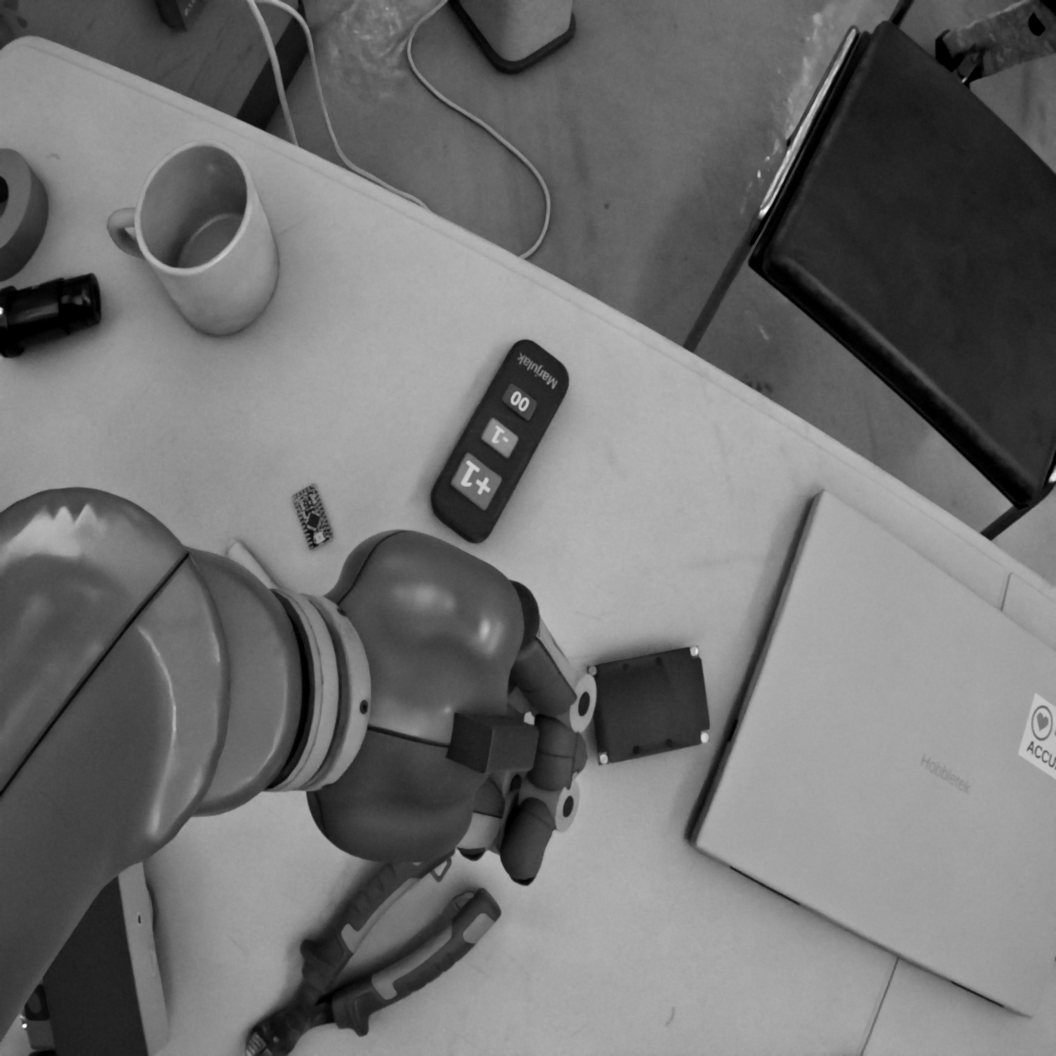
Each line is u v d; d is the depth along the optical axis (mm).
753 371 1403
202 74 1159
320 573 576
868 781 554
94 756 204
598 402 604
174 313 597
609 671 559
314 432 590
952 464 1402
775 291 1427
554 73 1467
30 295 557
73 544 216
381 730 313
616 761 550
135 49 974
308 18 1461
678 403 608
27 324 557
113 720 210
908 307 938
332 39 1456
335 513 582
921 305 940
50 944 192
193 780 228
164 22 1008
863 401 1408
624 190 1439
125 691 215
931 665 569
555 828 406
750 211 1448
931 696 565
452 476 574
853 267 941
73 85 622
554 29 1430
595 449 599
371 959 539
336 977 520
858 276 939
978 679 569
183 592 229
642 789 566
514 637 346
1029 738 565
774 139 1475
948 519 609
